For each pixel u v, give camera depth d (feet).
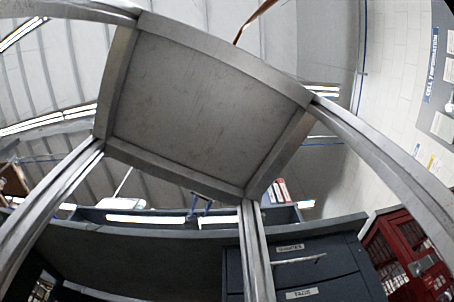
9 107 17.097
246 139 1.374
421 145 4.225
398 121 5.305
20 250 0.489
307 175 15.936
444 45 2.425
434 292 0.730
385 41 5.032
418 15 2.974
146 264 2.125
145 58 1.081
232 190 1.510
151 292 2.734
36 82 15.884
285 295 1.282
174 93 1.206
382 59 5.521
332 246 1.611
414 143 4.565
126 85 1.167
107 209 4.263
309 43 12.465
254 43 15.102
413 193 0.365
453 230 0.216
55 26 12.925
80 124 17.576
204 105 1.249
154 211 4.204
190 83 1.173
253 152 1.428
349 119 0.734
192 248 1.862
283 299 1.254
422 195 0.345
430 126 3.732
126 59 1.012
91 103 8.948
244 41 15.041
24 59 14.138
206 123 1.315
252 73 1.022
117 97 1.161
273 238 1.769
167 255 1.964
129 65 1.098
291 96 1.082
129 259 2.090
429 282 0.792
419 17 2.971
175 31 0.900
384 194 6.265
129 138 1.374
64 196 0.845
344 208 9.567
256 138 1.369
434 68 3.103
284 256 1.622
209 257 1.955
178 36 0.915
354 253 1.482
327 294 1.203
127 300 3.587
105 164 21.693
